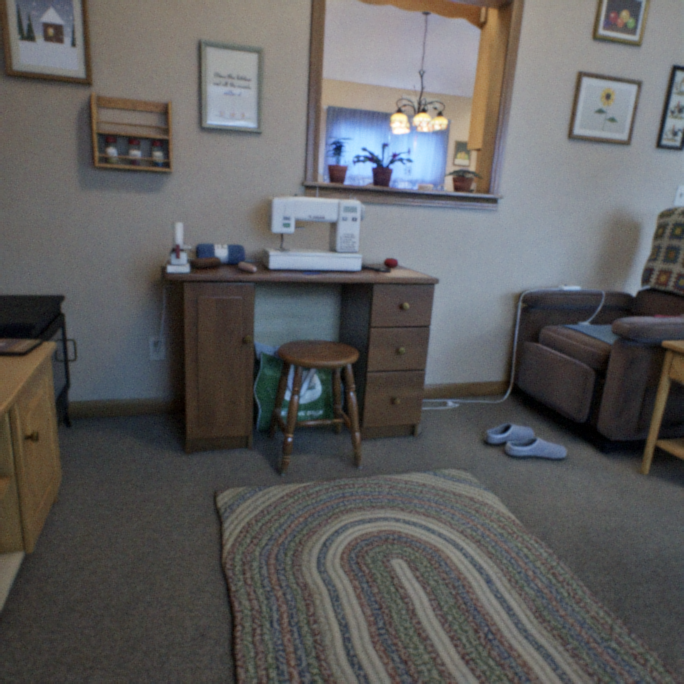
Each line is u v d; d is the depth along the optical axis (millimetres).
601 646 1318
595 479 2165
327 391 2445
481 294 2876
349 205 2211
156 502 1821
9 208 2140
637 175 2957
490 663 1249
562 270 2984
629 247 3074
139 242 2313
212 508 1806
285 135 2367
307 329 2605
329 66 6076
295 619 1343
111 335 2384
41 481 1531
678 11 2758
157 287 2385
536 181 2787
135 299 2372
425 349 2323
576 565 1629
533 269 2928
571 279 3018
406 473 2088
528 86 2633
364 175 6665
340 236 2235
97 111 2130
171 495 1868
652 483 2161
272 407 2404
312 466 2129
